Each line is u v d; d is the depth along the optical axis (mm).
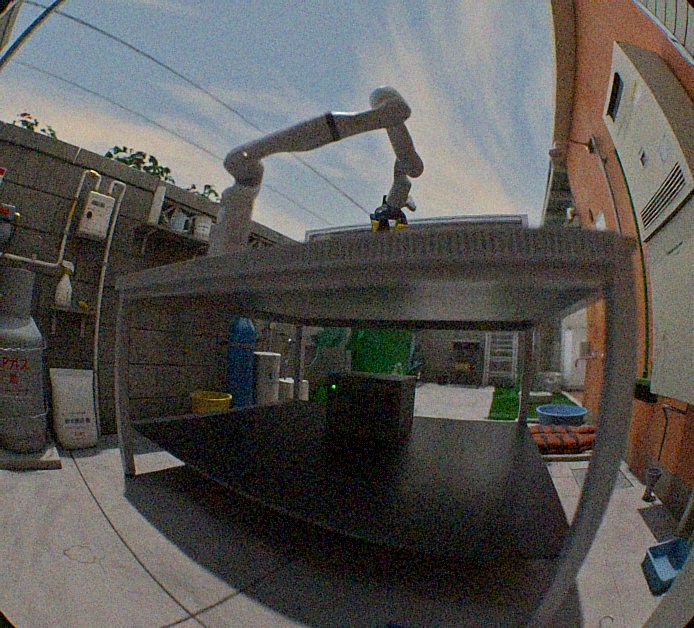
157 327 1565
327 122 663
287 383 2172
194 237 1614
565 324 4265
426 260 430
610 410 306
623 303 315
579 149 1728
